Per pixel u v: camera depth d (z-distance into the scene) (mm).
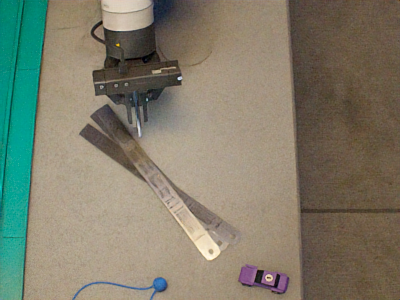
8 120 1292
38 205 1250
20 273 1202
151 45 1161
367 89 2176
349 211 2041
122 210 1250
